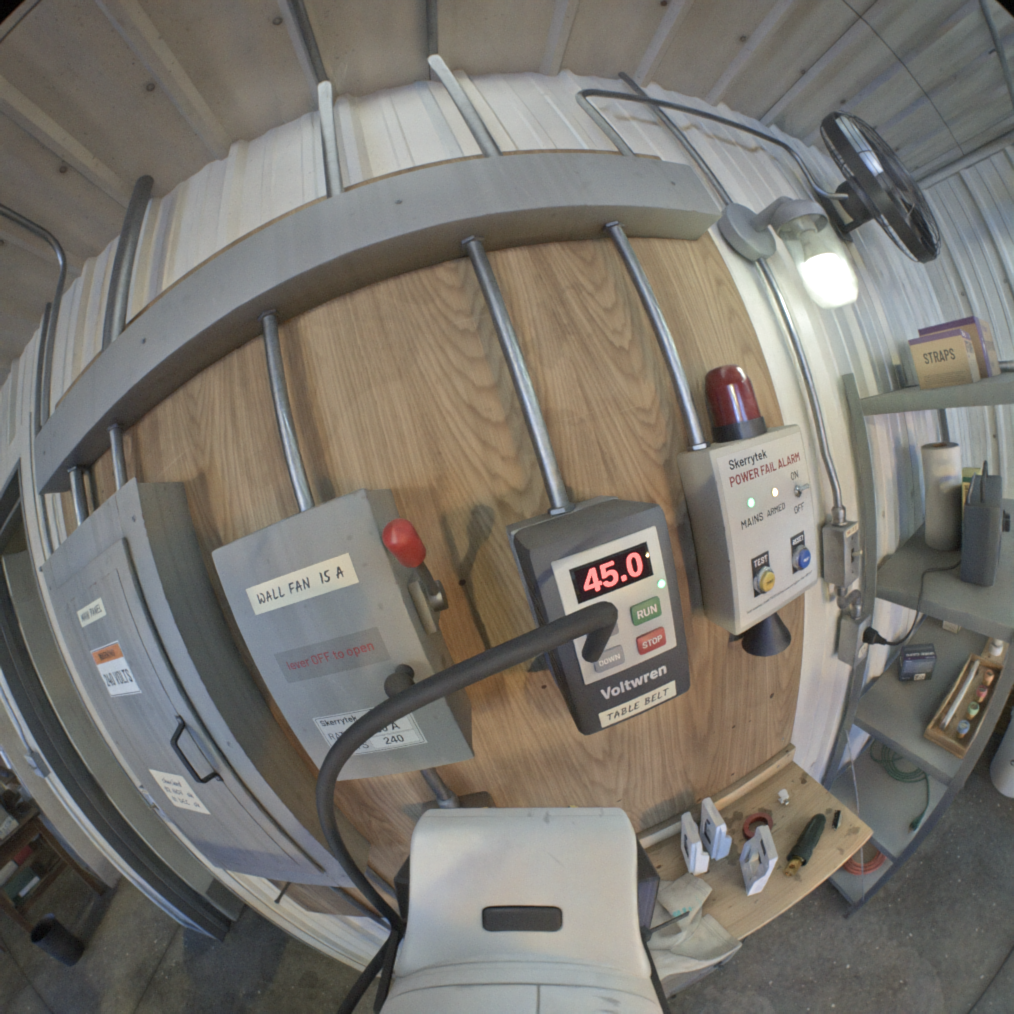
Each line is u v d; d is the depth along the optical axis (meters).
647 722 0.427
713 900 0.284
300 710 0.273
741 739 0.461
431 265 0.332
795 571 0.348
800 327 0.429
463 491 0.367
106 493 0.301
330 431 0.344
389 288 0.330
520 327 0.352
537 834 0.073
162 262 0.289
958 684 0.311
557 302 0.353
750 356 0.385
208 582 0.337
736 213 0.342
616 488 0.383
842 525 0.418
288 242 0.241
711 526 0.352
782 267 0.400
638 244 0.351
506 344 0.318
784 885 0.240
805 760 0.560
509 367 0.325
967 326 0.199
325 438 0.344
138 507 0.235
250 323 0.284
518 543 0.291
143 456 0.309
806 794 0.382
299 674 0.269
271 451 0.337
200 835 0.272
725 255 0.398
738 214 0.341
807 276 0.421
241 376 0.321
